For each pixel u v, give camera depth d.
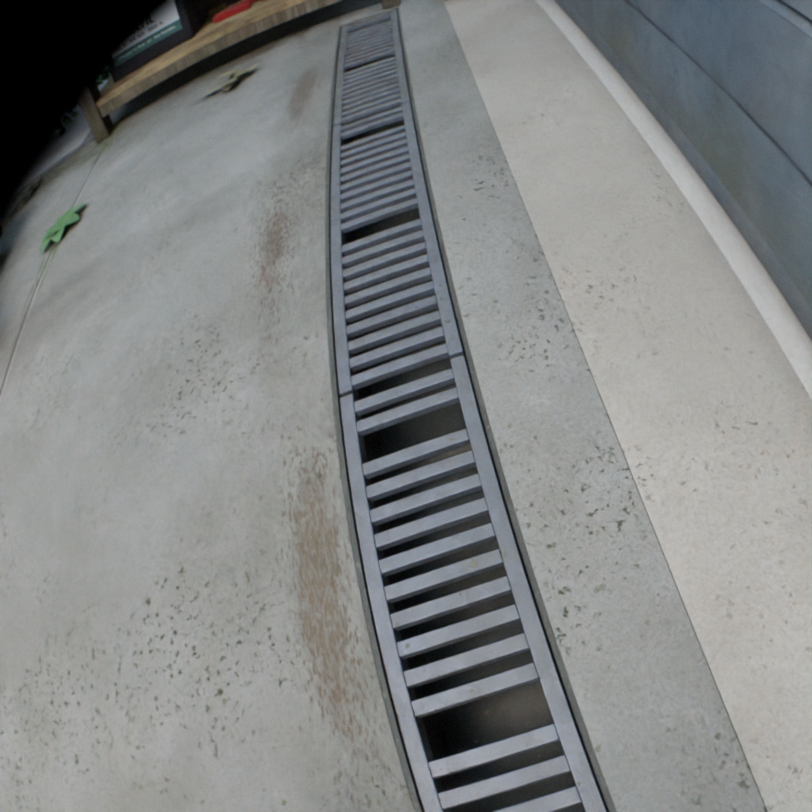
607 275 0.556
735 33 0.416
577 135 0.650
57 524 0.436
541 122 0.661
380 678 0.412
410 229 0.582
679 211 0.597
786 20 0.350
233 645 0.411
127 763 0.366
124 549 0.433
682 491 0.476
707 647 0.433
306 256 0.564
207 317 0.533
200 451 0.472
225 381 0.501
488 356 0.515
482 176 0.614
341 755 0.390
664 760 0.403
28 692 0.372
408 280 0.550
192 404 0.491
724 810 0.392
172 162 0.671
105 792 0.353
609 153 0.635
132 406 0.489
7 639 0.387
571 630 0.432
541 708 0.504
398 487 0.468
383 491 0.465
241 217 0.597
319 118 0.684
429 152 0.635
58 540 0.430
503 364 0.512
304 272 0.554
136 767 0.366
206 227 0.593
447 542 0.453
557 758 0.401
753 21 0.385
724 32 0.430
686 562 0.455
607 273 0.557
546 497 0.468
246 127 0.692
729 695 0.421
